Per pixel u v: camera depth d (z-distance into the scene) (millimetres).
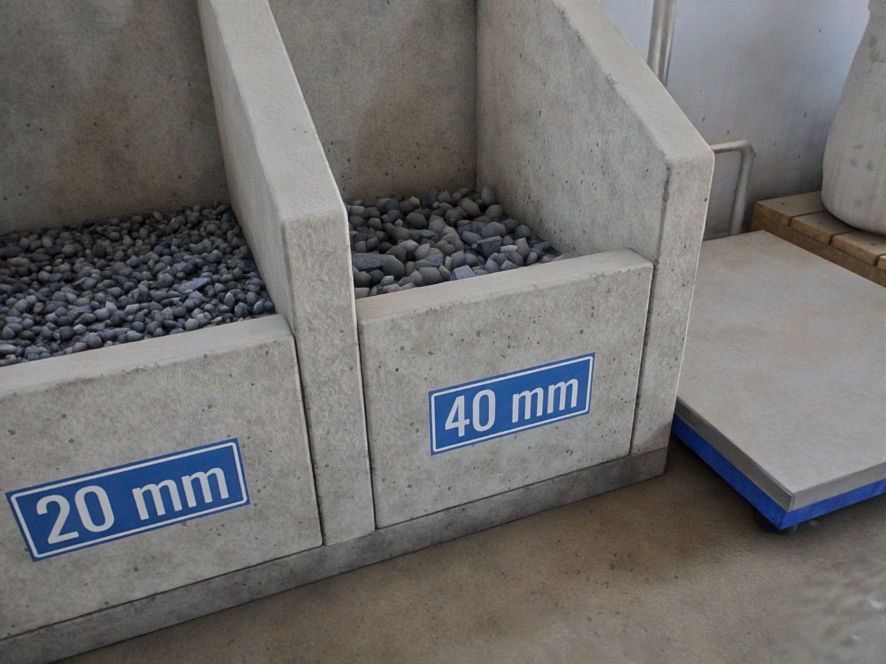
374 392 742
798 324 1109
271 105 706
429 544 873
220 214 1039
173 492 708
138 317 763
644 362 867
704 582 822
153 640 772
